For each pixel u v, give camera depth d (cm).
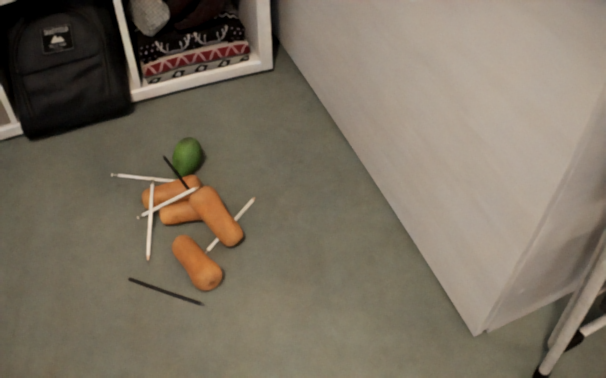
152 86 129.7
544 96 53.4
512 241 67.2
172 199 99.6
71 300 90.9
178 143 110.4
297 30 131.3
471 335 86.4
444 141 77.8
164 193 103.9
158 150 119.4
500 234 69.6
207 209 95.5
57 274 94.9
